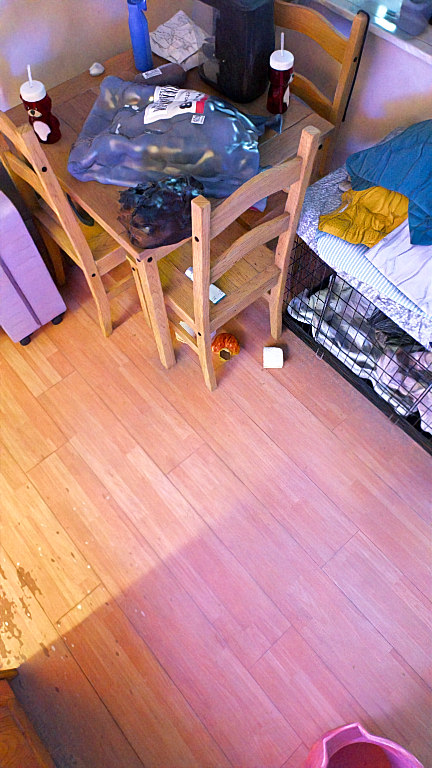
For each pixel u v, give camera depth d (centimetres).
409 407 188.7
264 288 178.9
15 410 201.7
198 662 160.4
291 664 159.7
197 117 144.8
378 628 163.9
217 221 126.0
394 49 169.1
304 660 160.2
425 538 176.6
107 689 157.4
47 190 144.3
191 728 152.4
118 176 152.8
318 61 195.9
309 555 174.6
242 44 152.3
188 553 175.6
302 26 165.6
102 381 207.1
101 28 193.4
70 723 153.5
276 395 202.9
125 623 165.8
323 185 167.9
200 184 138.0
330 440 193.8
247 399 202.3
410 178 146.1
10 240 168.9
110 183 153.5
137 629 165.0
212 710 154.4
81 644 163.2
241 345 213.9
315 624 164.8
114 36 199.1
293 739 150.8
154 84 158.3
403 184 147.0
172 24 183.2
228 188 150.4
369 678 157.6
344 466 189.0
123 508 183.1
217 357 211.4
